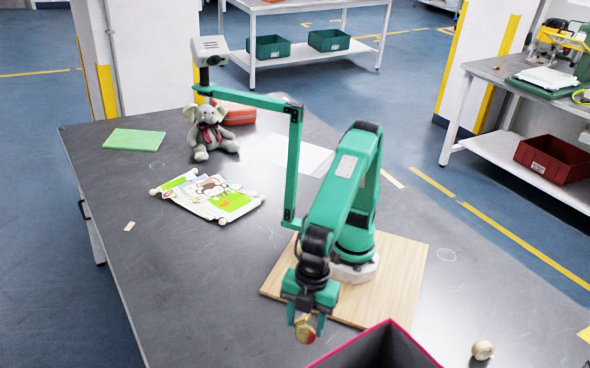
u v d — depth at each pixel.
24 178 3.298
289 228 1.529
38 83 4.667
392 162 3.794
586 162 3.225
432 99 4.957
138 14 2.170
